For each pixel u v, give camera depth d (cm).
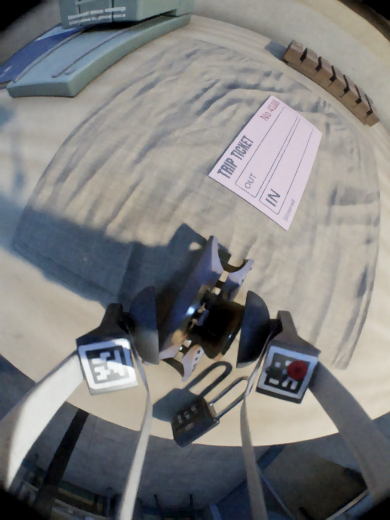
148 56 14.5
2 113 10.3
